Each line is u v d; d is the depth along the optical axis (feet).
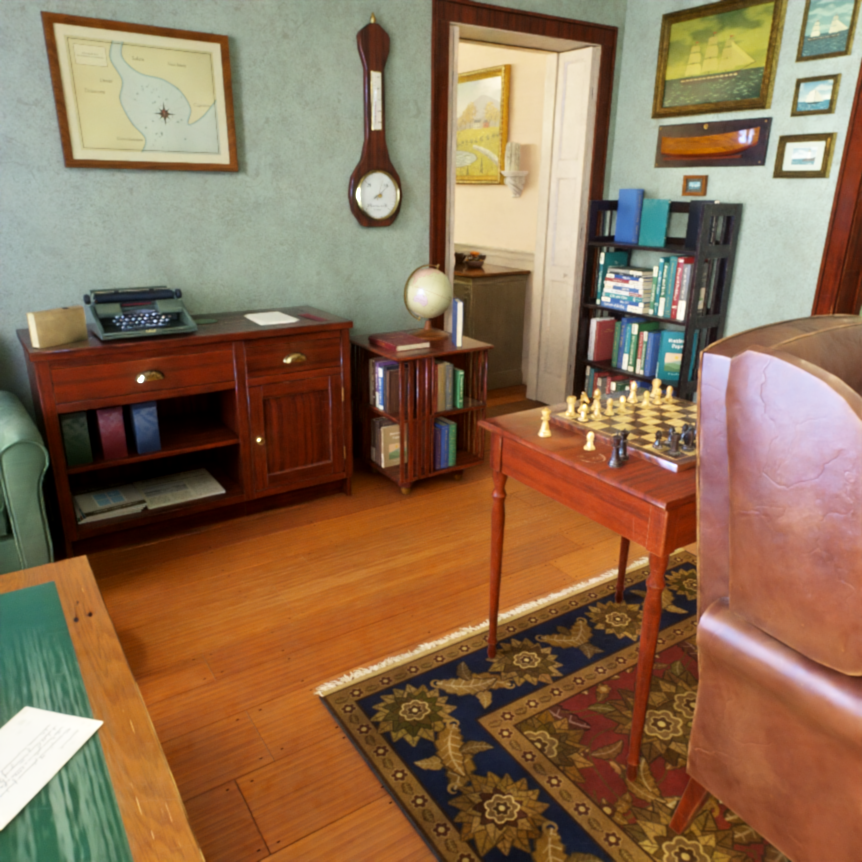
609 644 6.920
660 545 4.642
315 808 5.112
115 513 8.512
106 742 2.390
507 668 6.556
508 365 15.722
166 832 2.067
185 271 9.362
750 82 10.528
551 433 5.674
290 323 9.059
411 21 10.121
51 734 2.414
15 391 8.667
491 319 15.091
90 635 2.946
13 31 7.713
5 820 2.090
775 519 3.700
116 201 8.693
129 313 8.347
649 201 11.470
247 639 6.970
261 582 7.958
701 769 4.469
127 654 6.739
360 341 10.152
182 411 9.821
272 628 7.144
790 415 3.538
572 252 13.153
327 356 9.272
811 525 3.518
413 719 5.923
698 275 10.759
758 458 3.742
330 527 9.242
